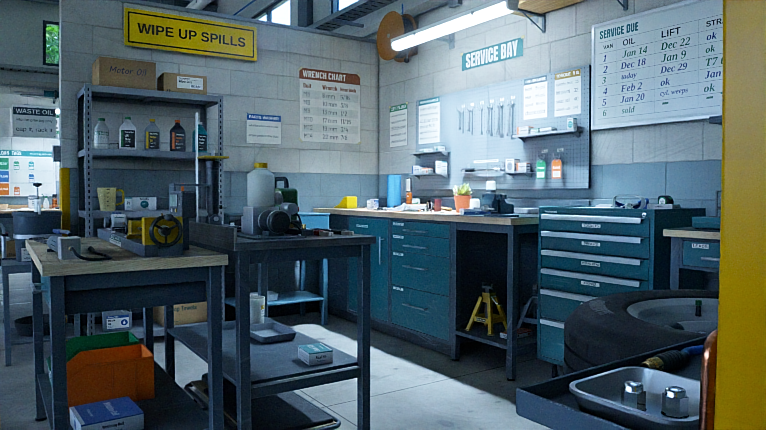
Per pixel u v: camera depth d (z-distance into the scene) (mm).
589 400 564
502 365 3511
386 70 5297
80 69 4019
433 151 4583
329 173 5144
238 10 8608
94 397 2183
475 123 4307
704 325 1342
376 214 4224
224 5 9117
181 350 3818
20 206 8040
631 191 3293
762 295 352
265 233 2207
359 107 5296
